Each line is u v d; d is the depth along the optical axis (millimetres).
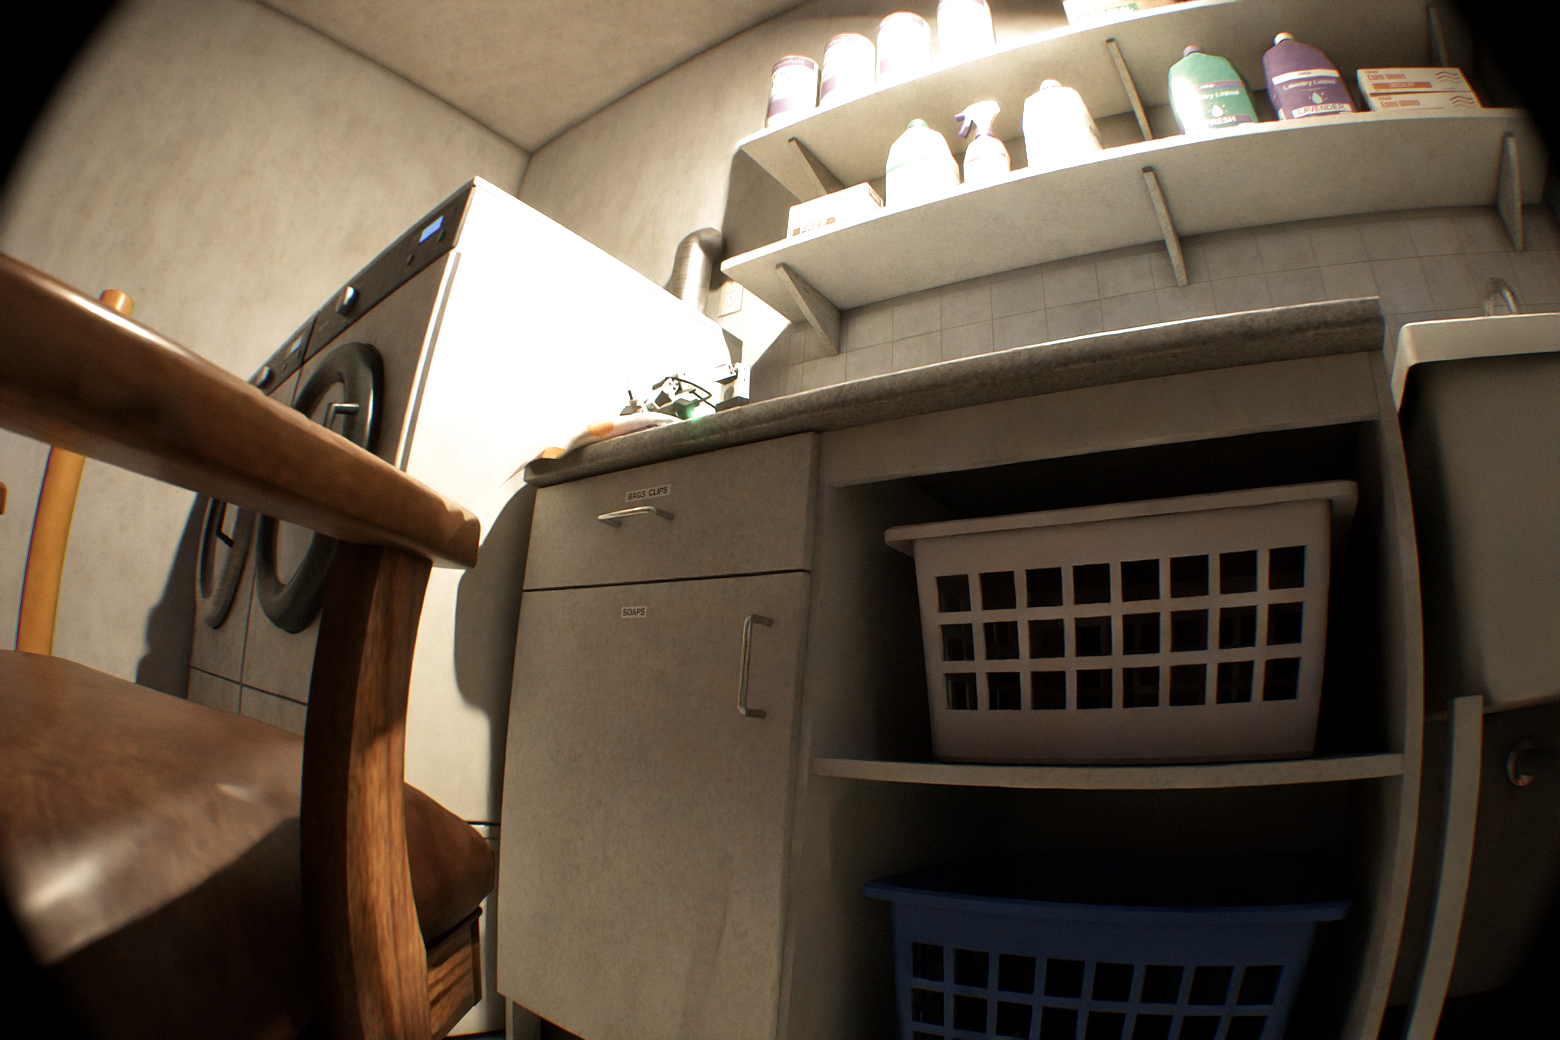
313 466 203
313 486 204
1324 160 944
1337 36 956
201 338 1816
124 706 292
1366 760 487
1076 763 725
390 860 293
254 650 1293
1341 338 540
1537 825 654
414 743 992
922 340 1546
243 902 231
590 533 1064
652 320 1454
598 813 936
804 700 824
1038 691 1105
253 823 275
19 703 220
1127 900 1055
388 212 2382
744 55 2209
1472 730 430
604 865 911
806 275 1567
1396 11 815
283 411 184
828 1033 790
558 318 1268
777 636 841
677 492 982
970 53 1360
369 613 282
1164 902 1018
